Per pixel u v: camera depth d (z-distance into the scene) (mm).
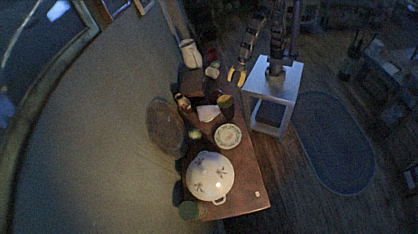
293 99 935
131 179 369
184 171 698
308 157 1337
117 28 441
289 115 1048
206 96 963
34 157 115
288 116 1075
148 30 740
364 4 2105
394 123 1082
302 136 1475
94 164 258
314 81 1882
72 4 202
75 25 229
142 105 552
